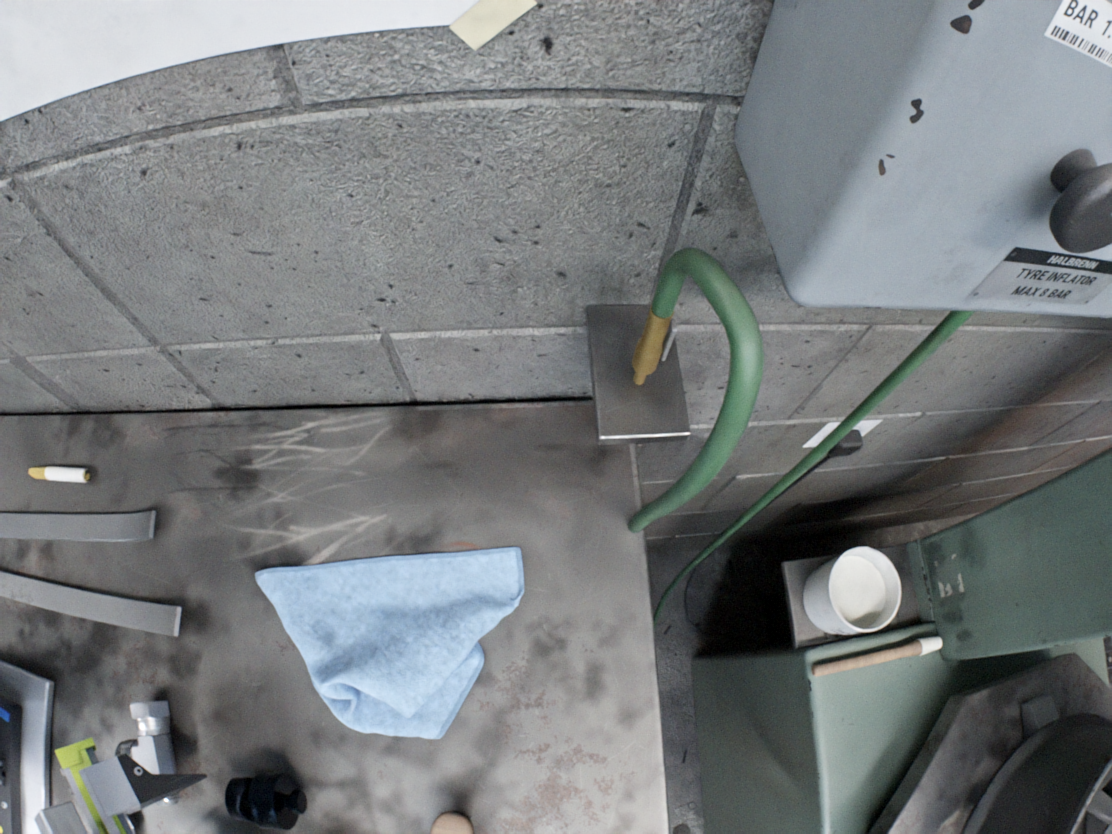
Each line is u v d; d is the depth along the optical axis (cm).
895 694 61.9
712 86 23.9
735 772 86.2
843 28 14.8
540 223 32.0
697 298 39.5
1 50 15.6
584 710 39.1
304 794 33.3
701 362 48.0
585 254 34.7
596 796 36.1
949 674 62.7
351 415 49.2
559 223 32.1
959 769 50.2
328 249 32.5
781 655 72.3
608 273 36.6
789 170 20.0
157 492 44.7
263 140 24.6
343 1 18.8
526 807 35.6
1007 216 16.0
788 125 19.6
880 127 14.0
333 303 37.4
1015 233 16.8
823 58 16.3
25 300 32.2
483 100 24.5
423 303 38.3
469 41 21.1
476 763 37.0
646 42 21.8
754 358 19.0
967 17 10.0
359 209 29.8
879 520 125.2
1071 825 30.0
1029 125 12.4
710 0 19.9
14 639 36.6
